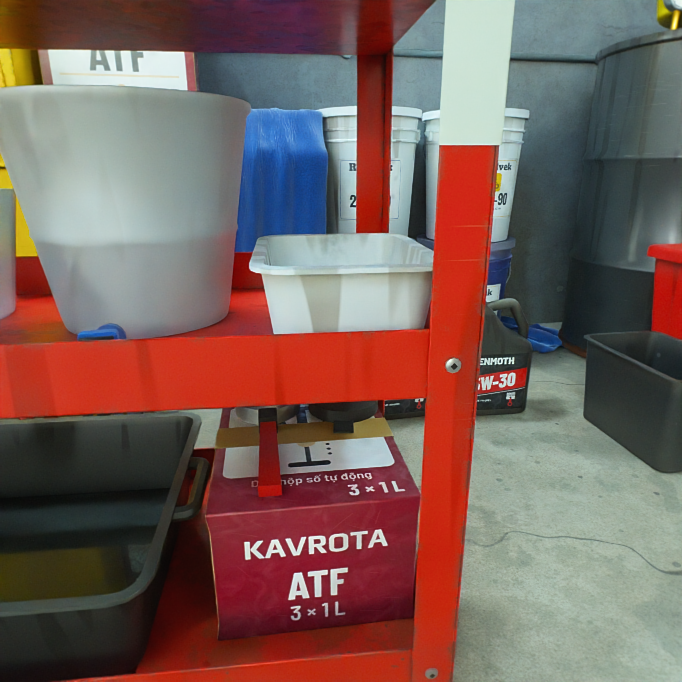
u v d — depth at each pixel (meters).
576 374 1.521
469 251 0.350
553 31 1.689
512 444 1.139
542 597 0.735
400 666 0.467
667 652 0.651
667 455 1.014
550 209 1.878
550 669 0.629
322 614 0.536
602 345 1.144
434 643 0.458
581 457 1.088
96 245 0.464
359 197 0.703
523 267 1.930
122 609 0.446
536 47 1.695
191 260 0.503
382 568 0.528
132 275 0.481
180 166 0.460
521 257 1.916
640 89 1.371
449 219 0.342
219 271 0.540
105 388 0.357
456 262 0.351
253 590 0.514
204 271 0.519
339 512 0.499
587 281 1.608
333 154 1.435
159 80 1.213
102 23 0.501
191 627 0.546
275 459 0.543
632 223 1.449
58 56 1.159
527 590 0.747
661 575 0.773
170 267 0.492
